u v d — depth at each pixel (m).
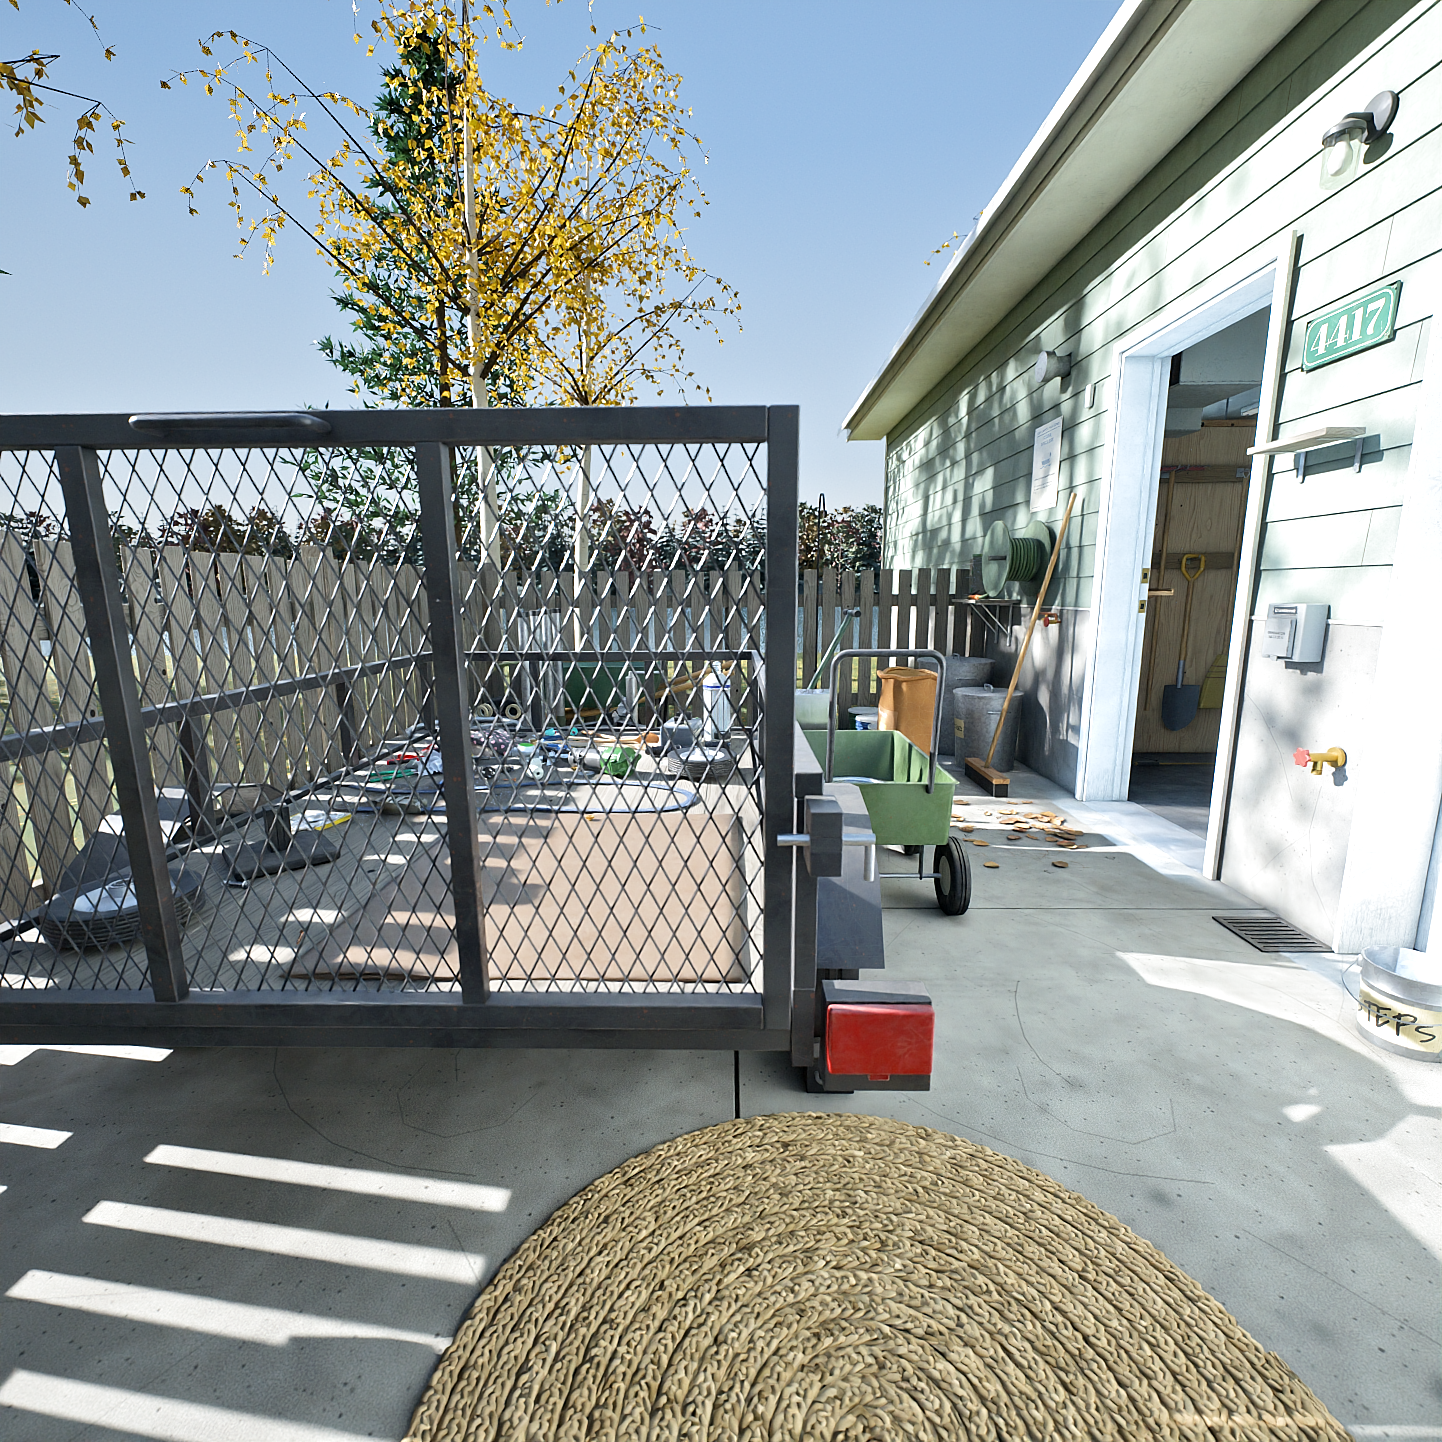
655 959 1.036
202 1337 1.012
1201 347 3.256
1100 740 3.467
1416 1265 1.108
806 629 4.915
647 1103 1.469
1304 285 2.189
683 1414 0.908
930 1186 1.249
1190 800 3.541
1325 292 2.109
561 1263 1.113
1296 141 2.219
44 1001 0.930
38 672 1.759
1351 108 2.020
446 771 0.854
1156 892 2.473
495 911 1.196
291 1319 1.036
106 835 1.515
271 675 2.652
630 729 2.757
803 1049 0.962
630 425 0.772
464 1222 1.194
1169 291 2.858
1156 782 3.873
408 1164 1.316
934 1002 1.822
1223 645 4.354
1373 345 1.958
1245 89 2.438
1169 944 2.111
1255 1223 1.183
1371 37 1.957
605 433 0.774
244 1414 0.917
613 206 9.940
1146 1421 0.896
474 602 4.756
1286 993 1.853
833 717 2.046
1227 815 2.529
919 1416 0.902
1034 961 2.020
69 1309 1.053
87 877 1.448
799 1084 1.523
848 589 4.861
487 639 5.026
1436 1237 1.156
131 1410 0.922
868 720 4.400
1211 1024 1.723
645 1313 1.033
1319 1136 1.370
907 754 2.696
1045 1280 1.078
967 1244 1.143
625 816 1.700
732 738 2.619
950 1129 1.393
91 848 0.913
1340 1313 1.036
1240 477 4.231
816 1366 0.963
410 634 3.838
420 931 1.117
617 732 2.743
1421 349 1.819
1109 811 3.353
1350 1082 1.519
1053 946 2.104
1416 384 1.836
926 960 2.029
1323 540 2.121
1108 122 2.669
